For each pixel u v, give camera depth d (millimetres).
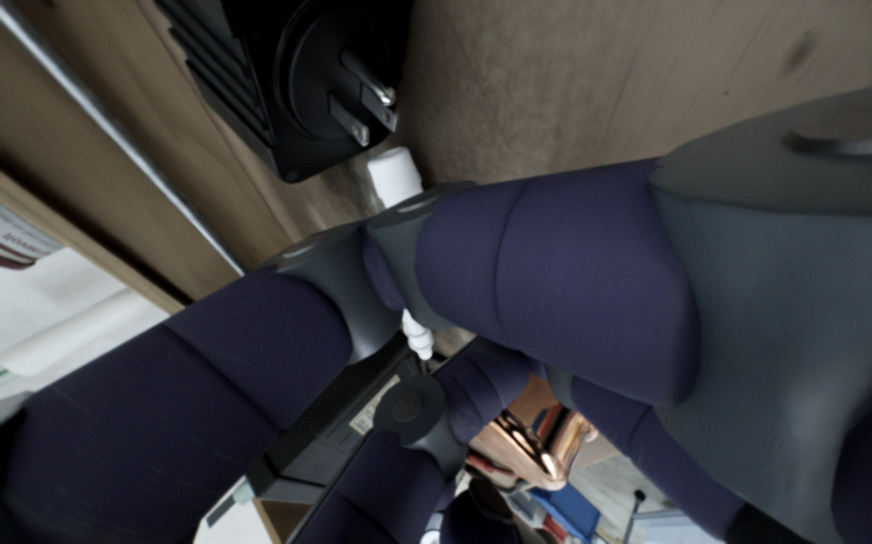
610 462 2073
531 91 75
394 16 80
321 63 71
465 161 106
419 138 115
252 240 412
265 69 65
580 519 2866
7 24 193
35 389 426
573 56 65
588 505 2940
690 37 52
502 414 121
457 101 92
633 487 2072
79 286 411
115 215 293
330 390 287
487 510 58
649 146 66
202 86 87
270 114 75
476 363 70
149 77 268
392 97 73
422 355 258
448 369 71
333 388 289
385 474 53
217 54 69
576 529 2805
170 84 280
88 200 275
